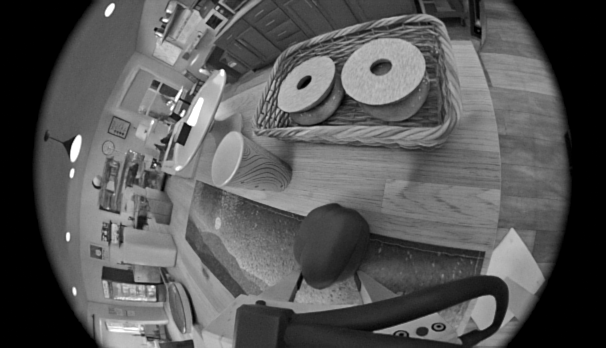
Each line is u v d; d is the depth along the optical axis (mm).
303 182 284
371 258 190
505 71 618
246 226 336
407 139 140
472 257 120
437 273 139
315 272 150
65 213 1192
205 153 574
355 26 207
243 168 219
